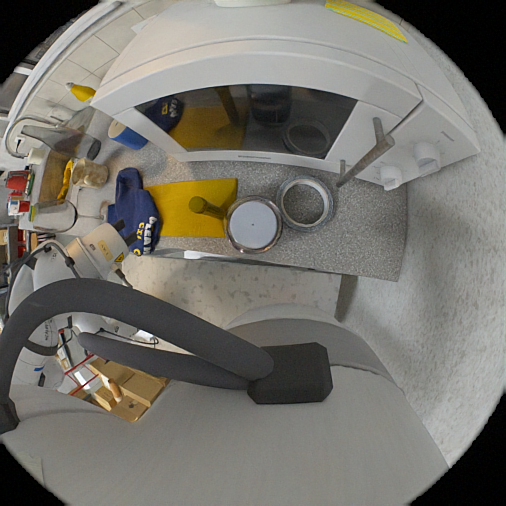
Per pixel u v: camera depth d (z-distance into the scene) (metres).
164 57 0.085
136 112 0.154
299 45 0.064
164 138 0.238
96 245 0.201
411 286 0.272
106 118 0.399
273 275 0.516
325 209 0.312
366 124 0.128
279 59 0.077
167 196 0.384
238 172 0.348
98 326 0.368
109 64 0.227
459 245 0.137
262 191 0.344
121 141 0.318
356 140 0.167
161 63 0.087
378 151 0.120
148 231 0.374
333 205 0.301
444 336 0.144
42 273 0.143
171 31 0.074
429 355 0.166
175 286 0.584
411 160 0.147
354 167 0.180
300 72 0.087
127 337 0.441
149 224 0.369
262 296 0.530
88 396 2.217
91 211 0.446
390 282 0.359
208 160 0.340
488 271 0.068
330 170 0.290
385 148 0.109
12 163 0.521
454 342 0.116
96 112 0.407
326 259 0.337
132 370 1.569
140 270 0.607
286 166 0.327
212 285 0.557
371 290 0.452
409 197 0.284
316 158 0.259
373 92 0.077
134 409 1.166
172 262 0.575
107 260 0.209
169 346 0.629
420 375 0.168
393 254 0.302
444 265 0.176
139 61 0.088
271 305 0.097
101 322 0.385
